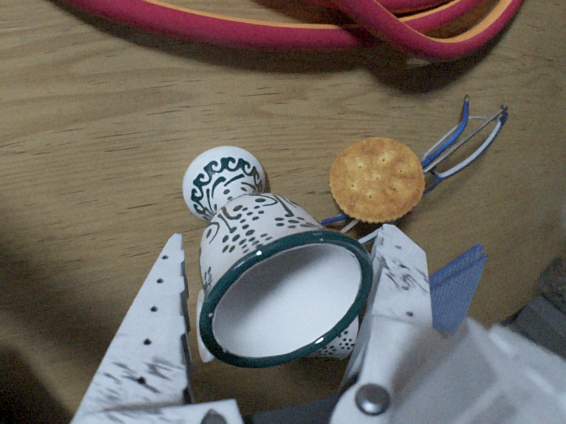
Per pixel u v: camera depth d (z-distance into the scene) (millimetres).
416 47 129
